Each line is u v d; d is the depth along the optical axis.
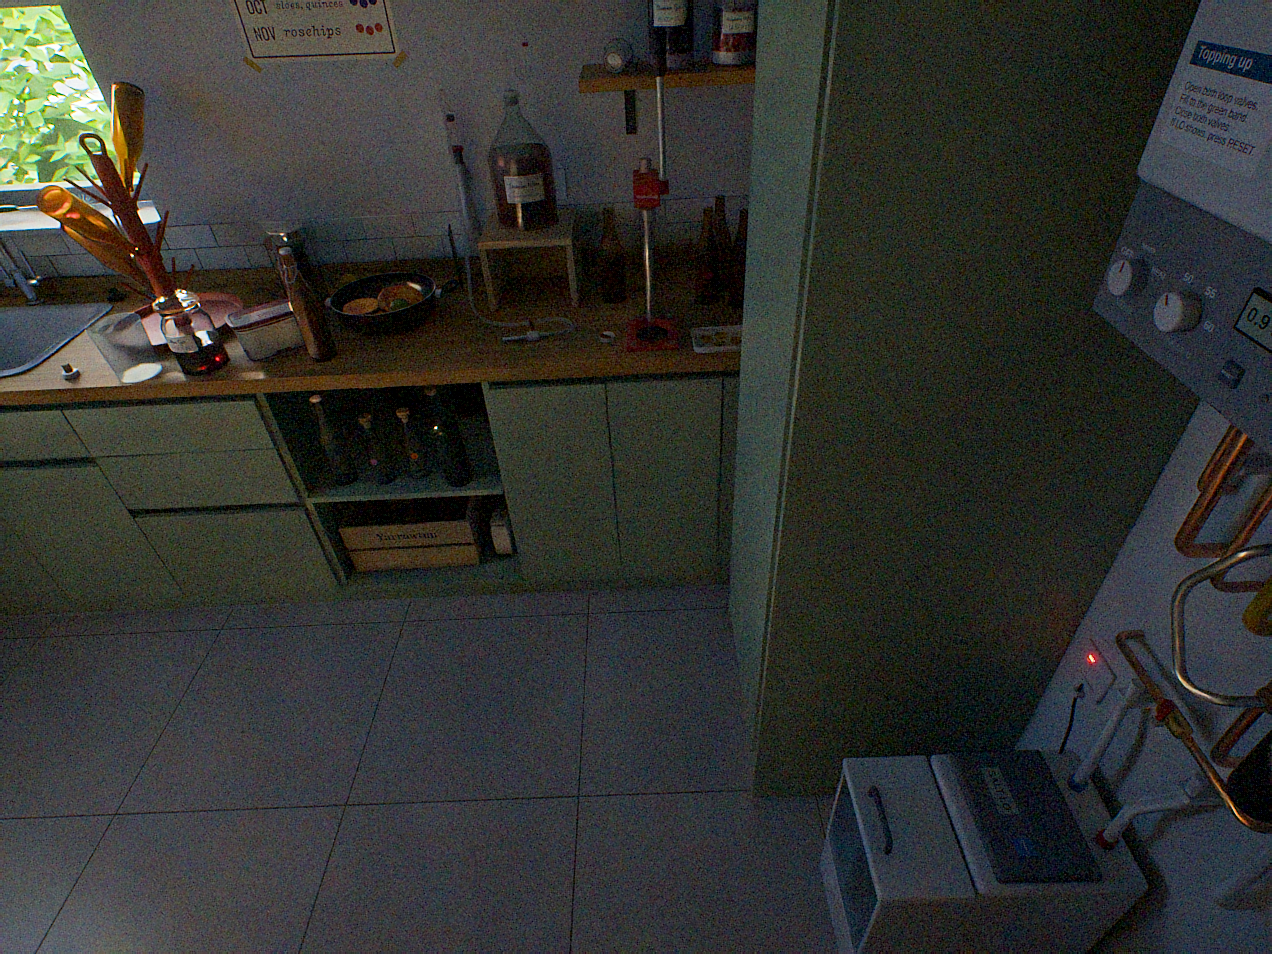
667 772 1.826
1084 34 0.745
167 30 1.796
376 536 2.158
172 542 2.088
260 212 2.081
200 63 1.842
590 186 2.046
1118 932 1.287
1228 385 0.634
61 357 1.867
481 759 1.880
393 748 1.919
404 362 1.753
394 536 2.160
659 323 1.803
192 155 1.981
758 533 1.447
